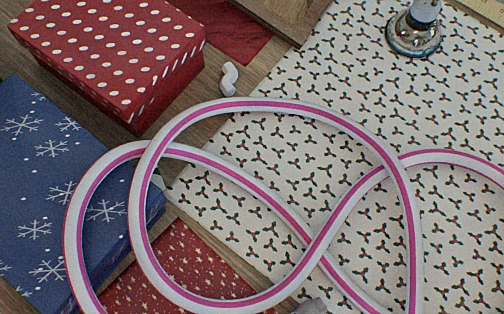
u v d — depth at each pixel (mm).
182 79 525
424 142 518
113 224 429
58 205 436
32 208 435
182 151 477
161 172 506
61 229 427
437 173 505
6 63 556
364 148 516
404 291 460
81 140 460
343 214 462
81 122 528
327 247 453
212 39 568
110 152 435
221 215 488
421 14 517
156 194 439
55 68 496
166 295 418
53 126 465
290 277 440
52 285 409
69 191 441
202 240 479
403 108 534
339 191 498
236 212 489
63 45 482
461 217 487
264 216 488
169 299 419
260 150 515
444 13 582
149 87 469
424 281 464
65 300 405
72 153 455
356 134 499
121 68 472
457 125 526
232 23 577
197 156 483
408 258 446
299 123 527
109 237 425
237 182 488
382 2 588
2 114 470
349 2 588
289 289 437
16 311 454
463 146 516
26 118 469
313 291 460
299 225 468
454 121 527
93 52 479
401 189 467
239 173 487
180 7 586
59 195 439
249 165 508
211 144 518
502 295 459
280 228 483
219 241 479
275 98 521
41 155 454
